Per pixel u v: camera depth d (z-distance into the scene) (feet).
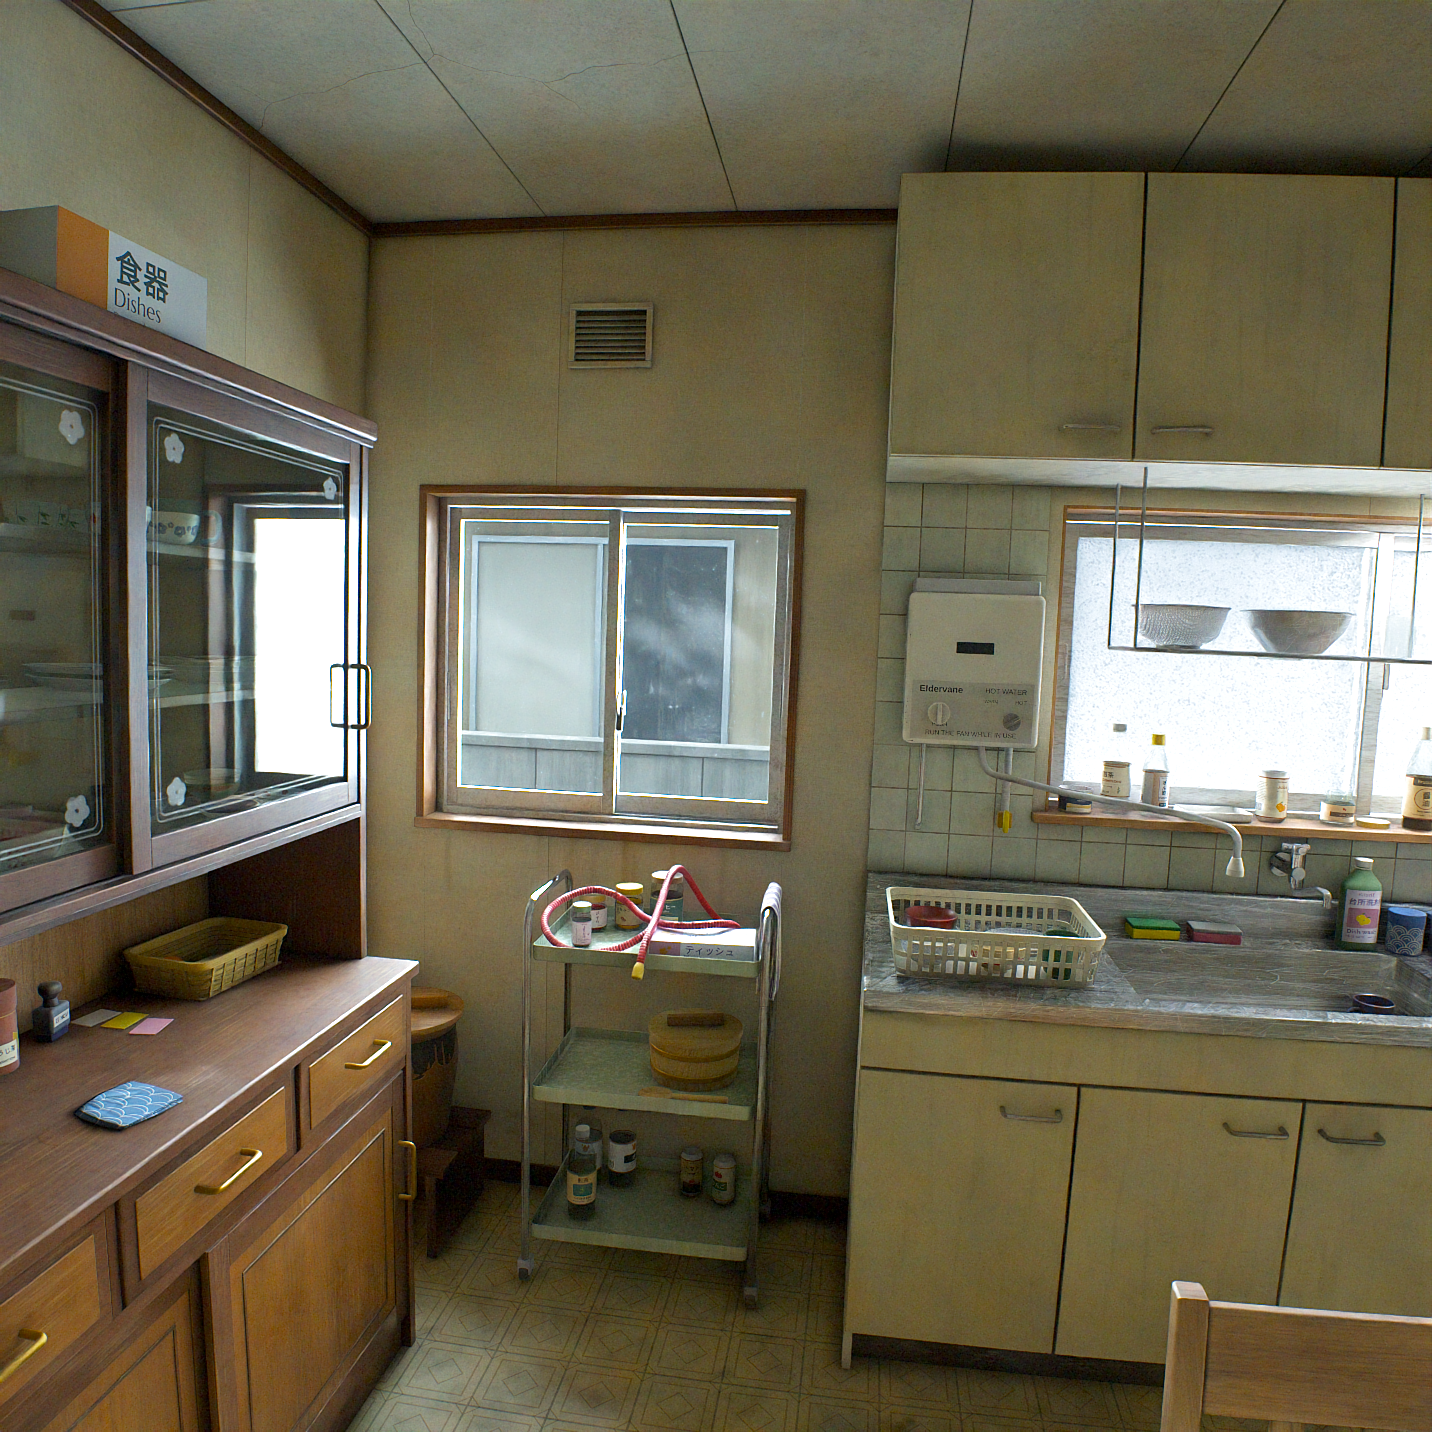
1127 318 6.054
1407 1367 2.871
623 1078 7.347
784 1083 8.007
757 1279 7.244
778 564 8.039
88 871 3.984
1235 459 6.037
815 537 7.601
